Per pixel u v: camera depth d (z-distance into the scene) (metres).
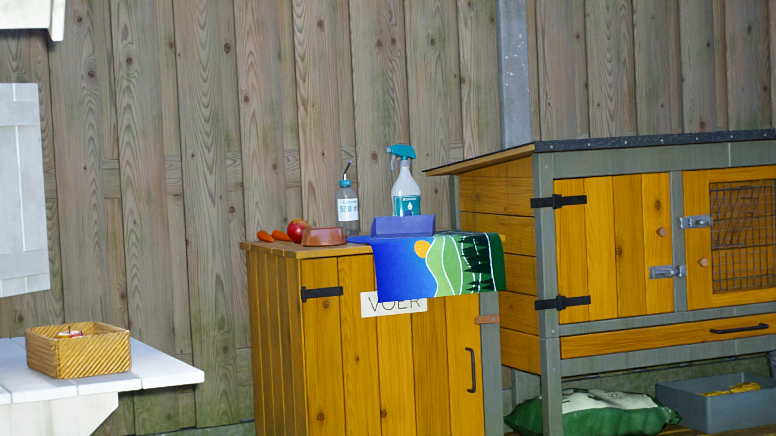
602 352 4.262
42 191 4.215
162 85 4.457
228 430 4.554
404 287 4.075
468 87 4.826
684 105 5.160
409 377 4.149
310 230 4.123
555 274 4.195
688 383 4.910
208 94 4.481
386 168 4.722
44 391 2.419
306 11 4.595
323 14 4.618
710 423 4.596
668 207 4.337
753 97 5.274
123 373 2.549
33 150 4.186
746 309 4.461
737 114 5.249
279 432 4.276
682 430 4.697
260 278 4.343
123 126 4.382
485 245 4.184
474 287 4.161
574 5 5.007
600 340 4.258
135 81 4.391
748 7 5.250
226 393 4.540
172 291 4.494
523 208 4.291
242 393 4.594
